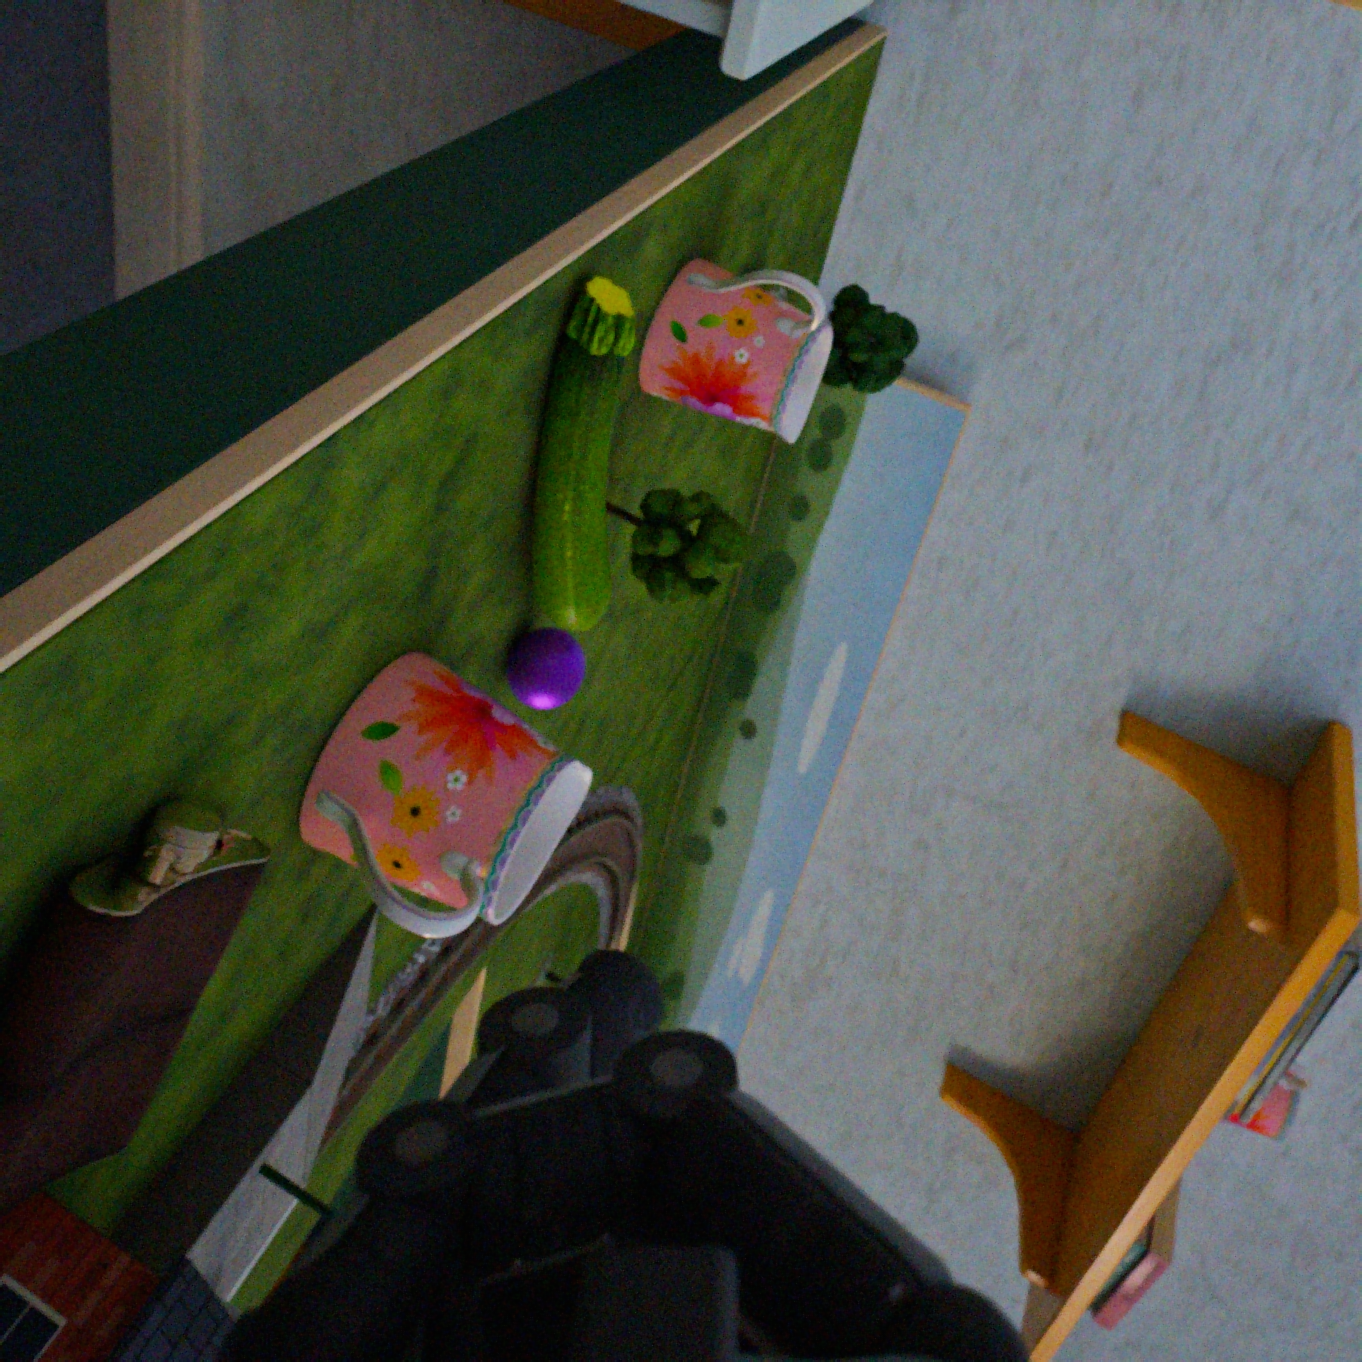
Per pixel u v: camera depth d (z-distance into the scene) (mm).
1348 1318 1322
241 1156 512
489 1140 156
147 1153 485
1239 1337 1398
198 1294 389
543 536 605
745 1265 142
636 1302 108
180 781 409
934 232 1052
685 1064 168
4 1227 391
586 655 818
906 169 1041
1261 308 968
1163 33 922
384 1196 148
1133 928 1243
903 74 1012
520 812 491
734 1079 166
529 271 535
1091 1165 1272
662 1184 154
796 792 1315
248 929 496
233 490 381
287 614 434
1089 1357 1513
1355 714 1062
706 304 689
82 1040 362
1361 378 957
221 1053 515
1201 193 953
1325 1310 1331
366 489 454
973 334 1073
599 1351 103
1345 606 1030
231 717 424
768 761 1315
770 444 1145
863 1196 148
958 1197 1500
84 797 363
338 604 467
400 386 451
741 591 1243
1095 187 984
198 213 1386
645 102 734
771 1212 144
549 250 554
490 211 574
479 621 611
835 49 905
